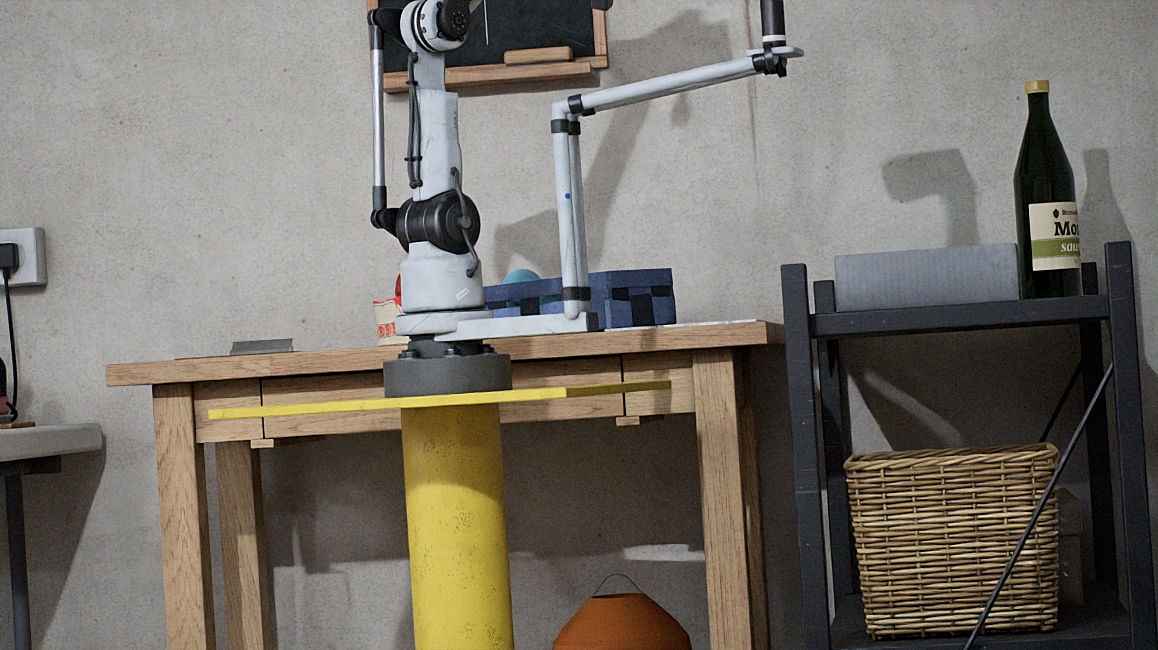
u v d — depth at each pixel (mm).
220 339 4323
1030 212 3855
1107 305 3340
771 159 4214
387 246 4290
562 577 4249
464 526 3446
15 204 4368
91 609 4345
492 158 4270
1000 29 4171
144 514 4336
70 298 4355
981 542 3399
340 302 4299
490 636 3453
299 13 4312
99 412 4347
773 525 4208
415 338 3483
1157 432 4135
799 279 3358
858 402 4193
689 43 4232
